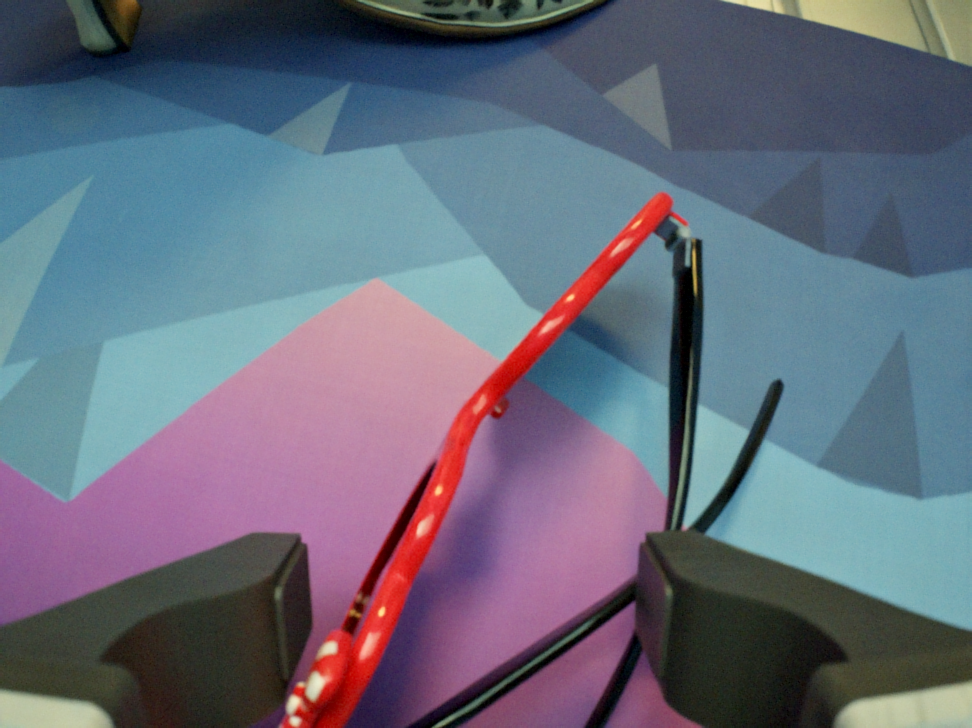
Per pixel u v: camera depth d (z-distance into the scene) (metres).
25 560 0.159
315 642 0.152
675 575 0.104
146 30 0.236
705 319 0.182
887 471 0.164
